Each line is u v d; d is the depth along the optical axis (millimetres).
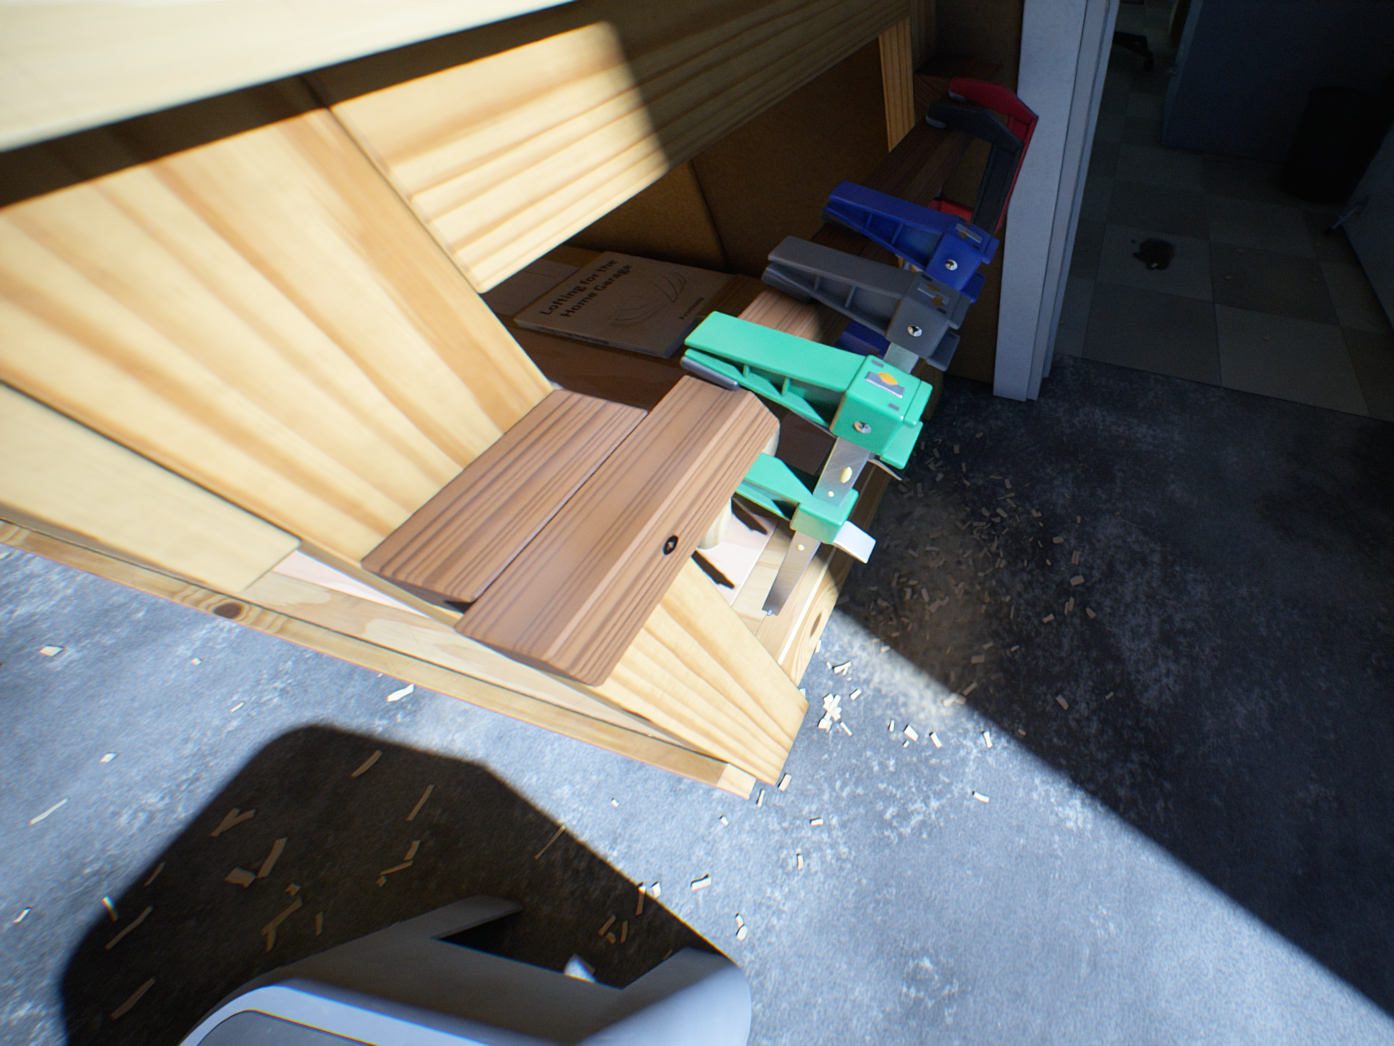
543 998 406
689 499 223
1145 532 889
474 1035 361
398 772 620
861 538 374
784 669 586
